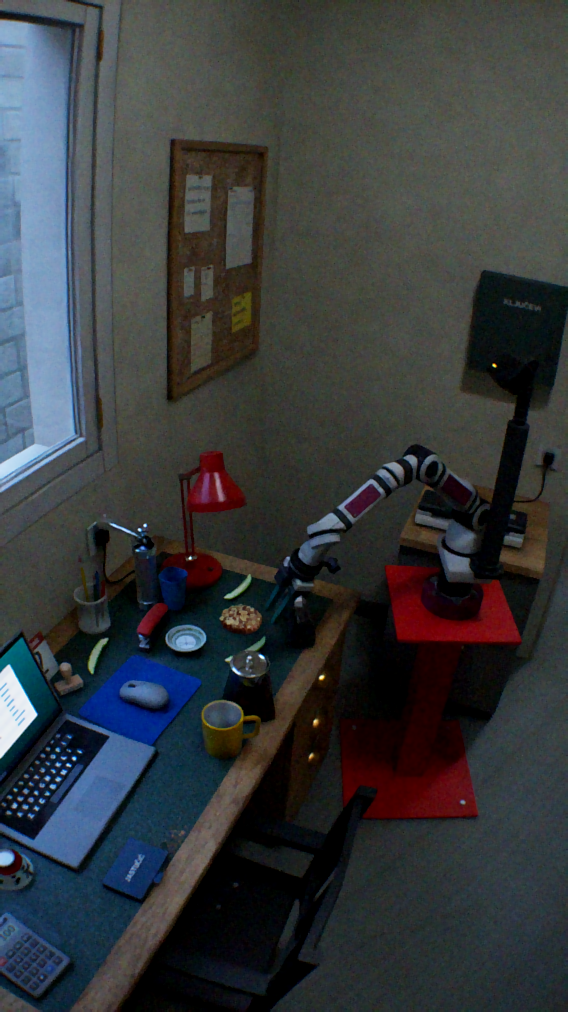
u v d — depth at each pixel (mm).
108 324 1525
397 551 2711
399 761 2089
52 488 1487
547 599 2542
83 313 1434
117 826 1117
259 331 2381
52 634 1576
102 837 1091
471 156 1893
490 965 1503
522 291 1971
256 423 2575
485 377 2245
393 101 1890
